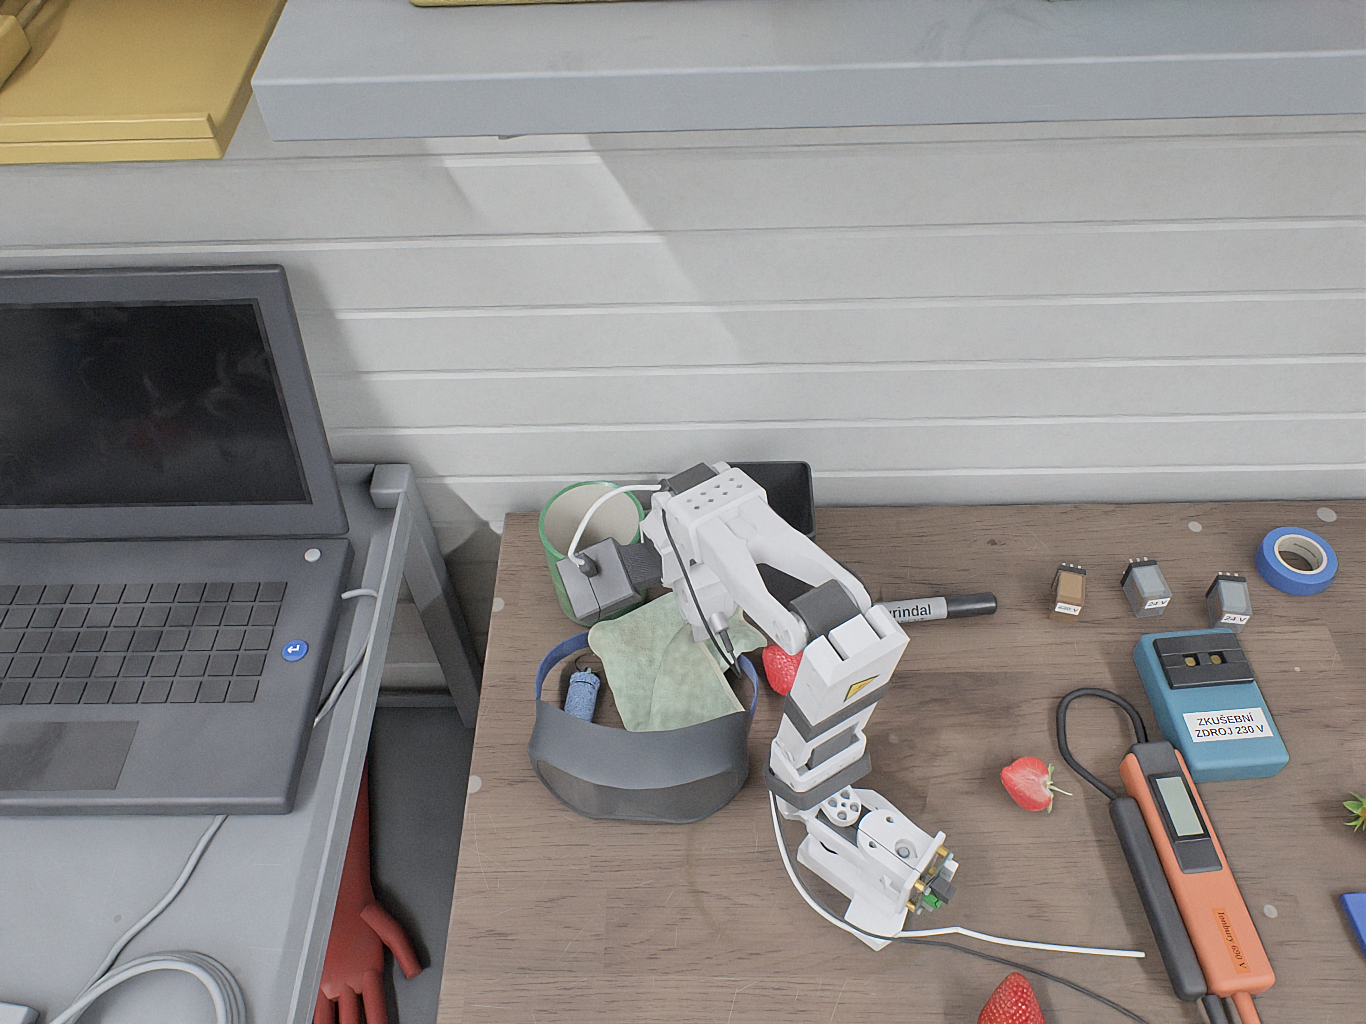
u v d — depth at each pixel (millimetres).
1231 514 921
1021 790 754
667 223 722
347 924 1049
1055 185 696
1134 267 747
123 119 495
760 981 703
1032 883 735
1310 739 793
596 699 833
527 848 763
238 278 721
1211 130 664
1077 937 713
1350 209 708
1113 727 804
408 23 404
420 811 1141
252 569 828
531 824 773
